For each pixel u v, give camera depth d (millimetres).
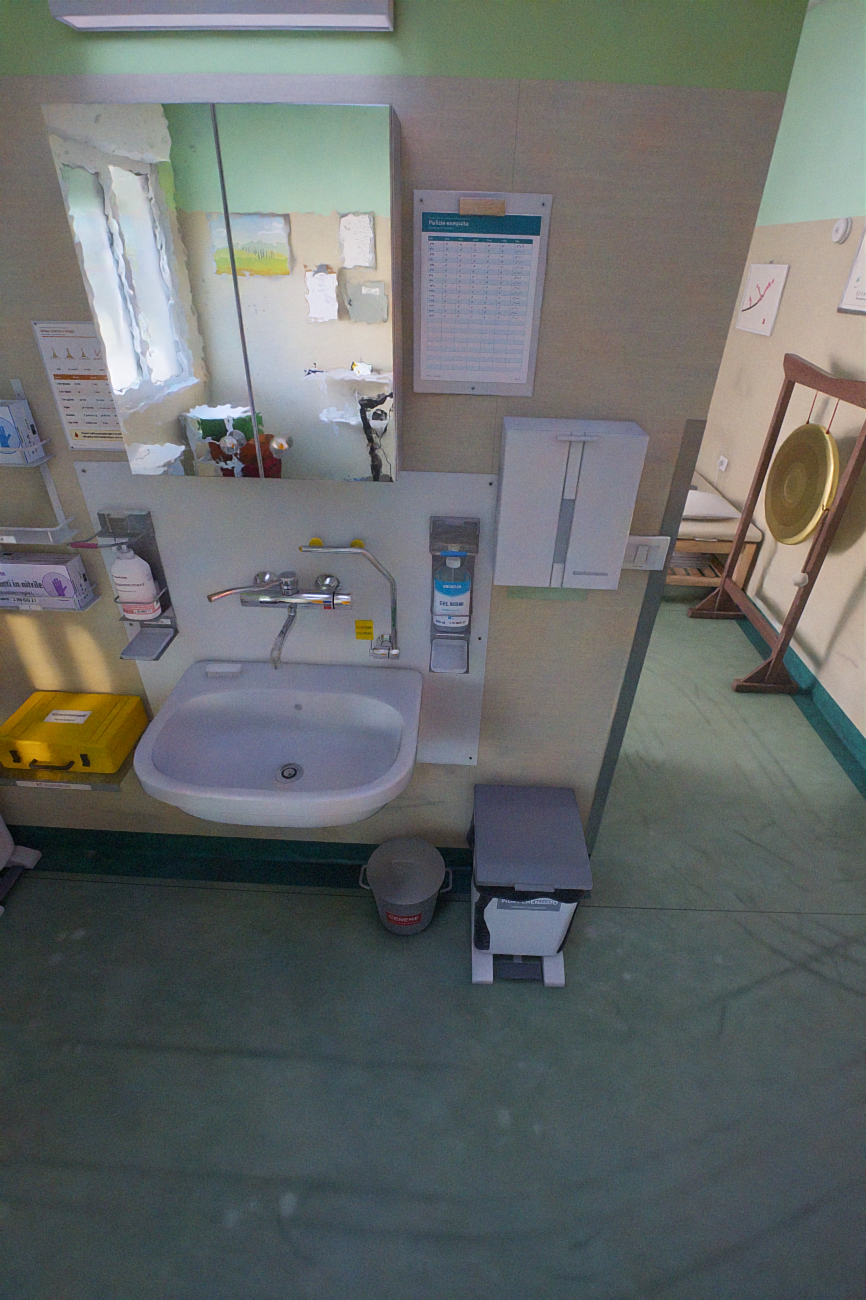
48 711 1554
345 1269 1188
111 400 1193
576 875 1496
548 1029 1595
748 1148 1375
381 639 1490
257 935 1796
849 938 1828
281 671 1516
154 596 1385
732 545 3254
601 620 1454
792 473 2690
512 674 1555
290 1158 1342
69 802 1905
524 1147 1373
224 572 1407
